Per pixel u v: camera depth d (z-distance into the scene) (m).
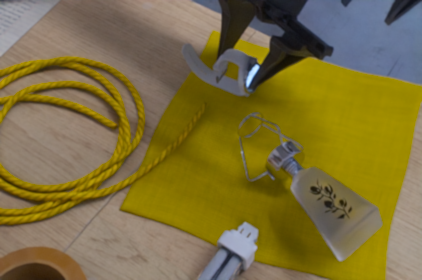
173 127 0.660
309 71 0.706
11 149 0.647
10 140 0.654
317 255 0.567
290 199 0.604
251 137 0.651
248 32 0.748
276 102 0.679
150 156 0.637
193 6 0.777
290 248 0.572
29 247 0.527
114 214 0.598
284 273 0.559
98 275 0.560
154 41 0.741
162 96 0.688
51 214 0.593
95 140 0.653
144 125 0.664
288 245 0.574
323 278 0.555
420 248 0.572
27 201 0.609
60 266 0.515
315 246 0.573
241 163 0.631
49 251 0.524
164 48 0.733
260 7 0.605
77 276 0.510
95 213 0.600
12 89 0.698
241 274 0.559
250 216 0.594
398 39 0.812
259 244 0.575
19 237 0.585
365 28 0.826
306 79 0.699
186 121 0.665
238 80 0.647
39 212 0.599
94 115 0.664
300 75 0.702
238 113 0.671
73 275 0.511
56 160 0.638
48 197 0.597
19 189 0.610
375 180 0.616
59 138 0.655
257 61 0.654
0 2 0.786
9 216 0.599
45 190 0.610
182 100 0.682
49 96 0.683
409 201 0.602
